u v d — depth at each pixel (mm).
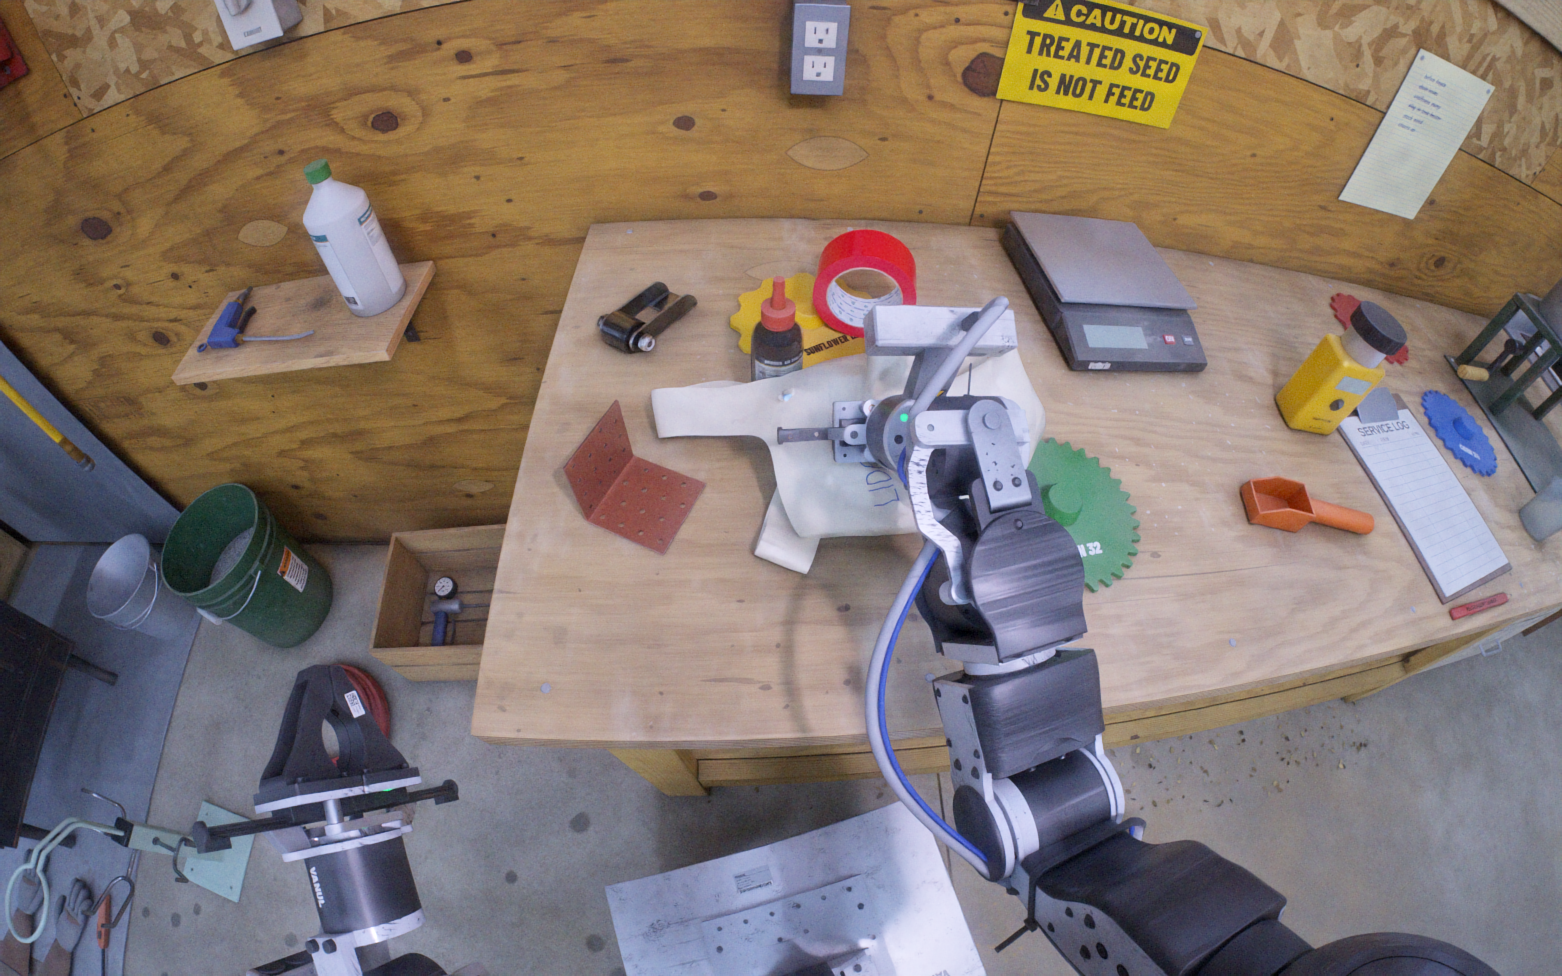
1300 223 808
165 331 803
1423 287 898
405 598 1291
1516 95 535
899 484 495
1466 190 701
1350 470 626
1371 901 1044
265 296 762
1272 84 620
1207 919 183
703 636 479
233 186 630
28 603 1201
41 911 752
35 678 883
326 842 241
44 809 896
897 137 722
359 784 261
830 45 573
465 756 1204
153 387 904
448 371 1000
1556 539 593
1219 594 522
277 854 1011
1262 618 509
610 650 467
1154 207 806
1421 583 538
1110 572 523
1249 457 623
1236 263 866
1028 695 291
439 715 1247
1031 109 687
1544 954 860
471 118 640
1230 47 587
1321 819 1176
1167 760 1277
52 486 1064
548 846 1120
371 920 228
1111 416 639
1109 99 664
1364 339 530
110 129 495
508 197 743
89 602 1034
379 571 1431
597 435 494
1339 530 573
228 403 980
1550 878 985
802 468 499
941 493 341
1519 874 1013
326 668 284
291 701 266
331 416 1056
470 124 647
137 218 617
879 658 324
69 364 799
